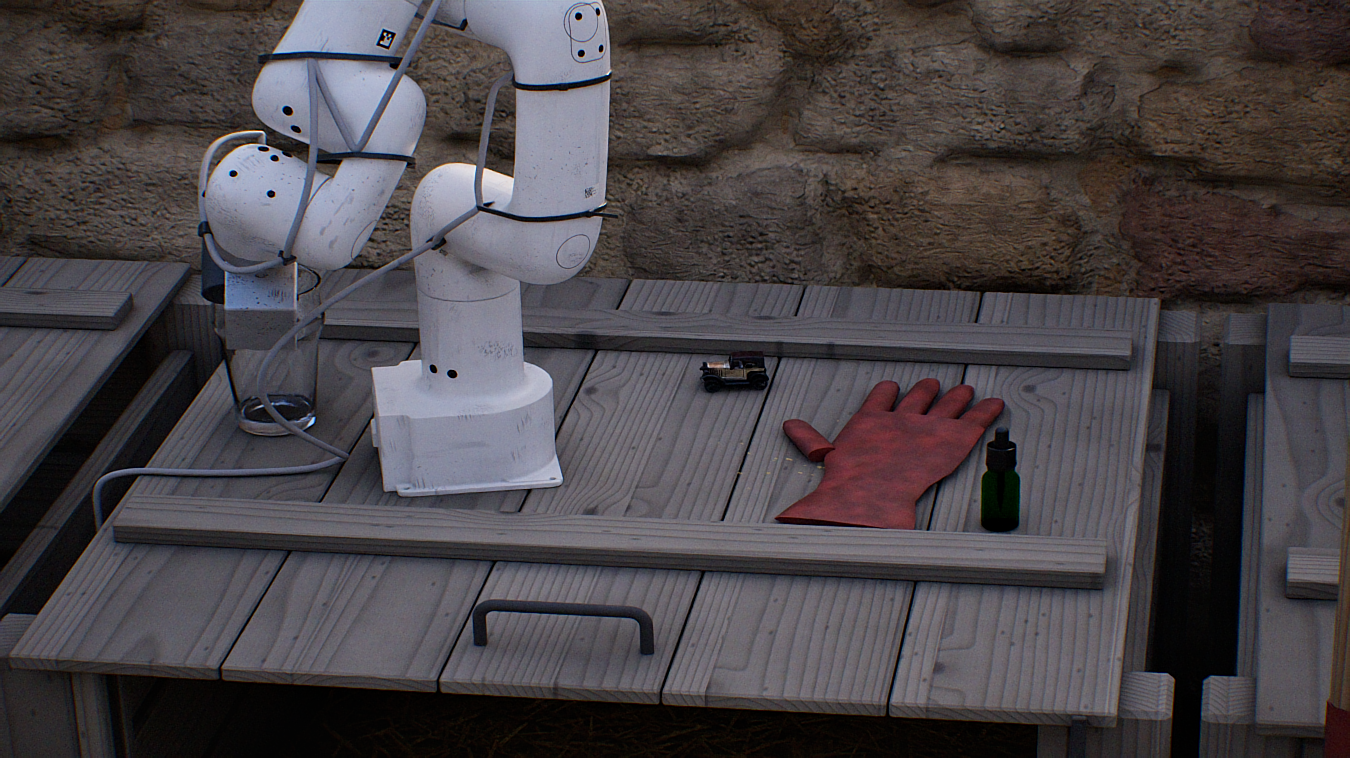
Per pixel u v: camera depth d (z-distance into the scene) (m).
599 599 2.667
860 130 3.296
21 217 3.469
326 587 2.694
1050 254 3.318
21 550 2.918
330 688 3.473
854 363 3.087
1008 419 2.968
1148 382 3.036
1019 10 3.212
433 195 2.775
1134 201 3.295
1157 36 3.218
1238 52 3.216
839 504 2.794
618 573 2.708
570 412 2.998
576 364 3.095
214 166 3.411
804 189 3.318
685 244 3.359
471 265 2.802
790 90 3.310
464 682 2.551
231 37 3.347
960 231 3.319
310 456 2.922
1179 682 3.335
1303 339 3.077
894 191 3.310
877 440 2.899
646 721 3.326
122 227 3.447
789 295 3.239
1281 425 2.947
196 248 3.441
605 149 2.703
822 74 3.285
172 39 3.359
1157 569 3.050
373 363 3.106
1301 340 3.074
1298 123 3.218
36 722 2.658
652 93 3.302
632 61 3.296
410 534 2.740
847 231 3.358
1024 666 2.555
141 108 3.403
